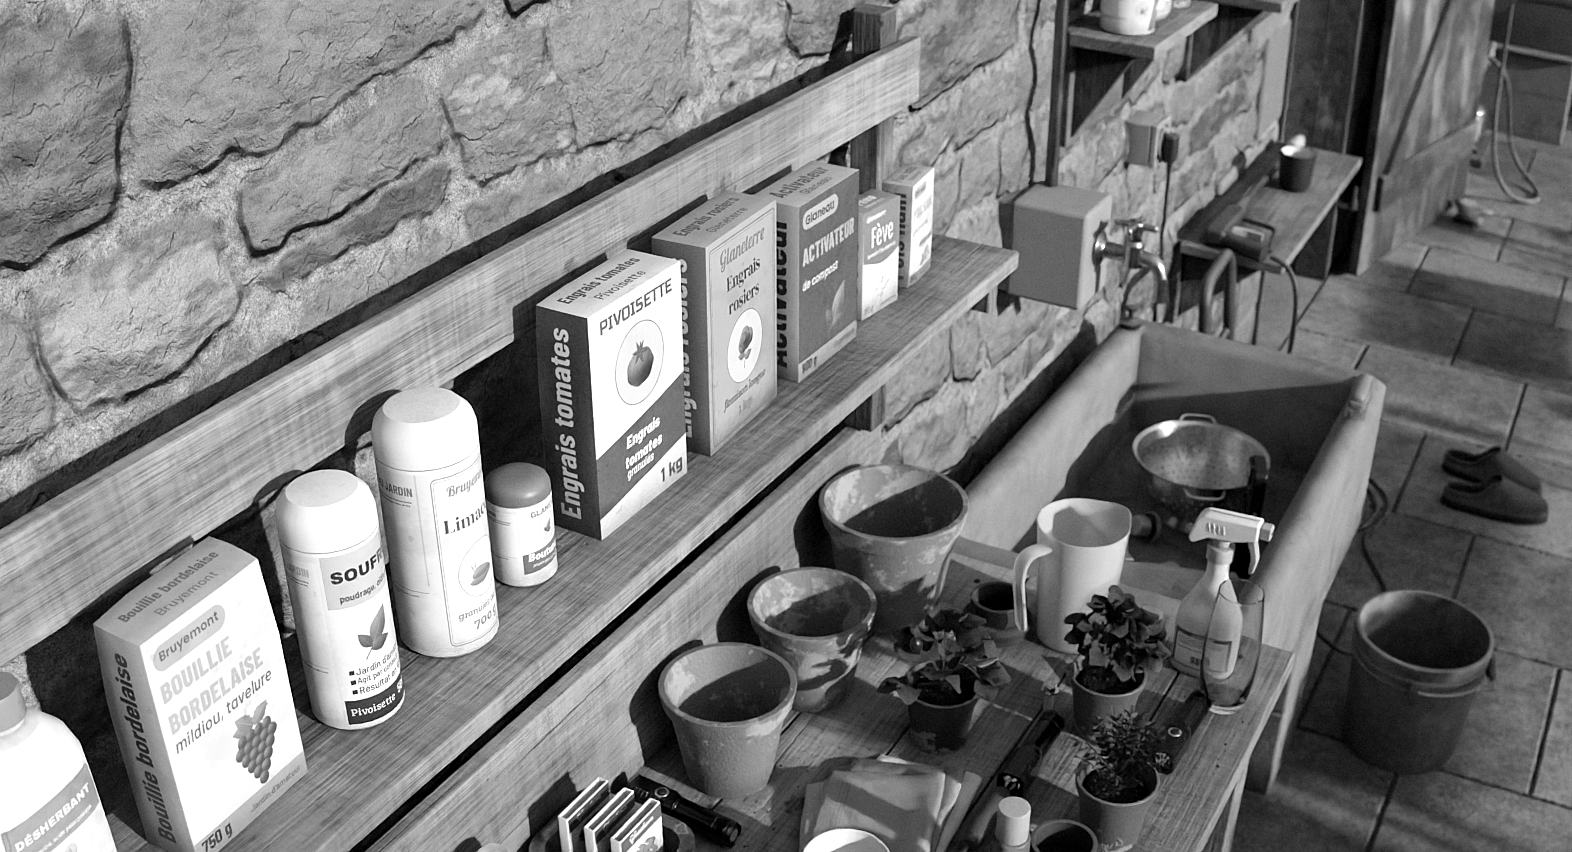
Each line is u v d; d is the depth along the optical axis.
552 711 1.641
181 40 1.071
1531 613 3.628
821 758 1.860
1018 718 1.923
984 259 1.965
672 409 1.465
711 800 1.796
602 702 1.726
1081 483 2.910
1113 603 1.832
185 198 1.126
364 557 1.124
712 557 1.876
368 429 1.232
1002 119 2.463
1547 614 3.624
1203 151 3.564
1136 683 1.881
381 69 1.262
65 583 0.997
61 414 1.066
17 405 1.024
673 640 1.834
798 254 1.608
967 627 1.805
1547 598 3.681
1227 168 3.823
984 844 1.734
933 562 2.017
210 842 1.055
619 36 1.526
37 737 0.909
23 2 0.953
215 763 1.044
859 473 2.113
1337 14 4.894
